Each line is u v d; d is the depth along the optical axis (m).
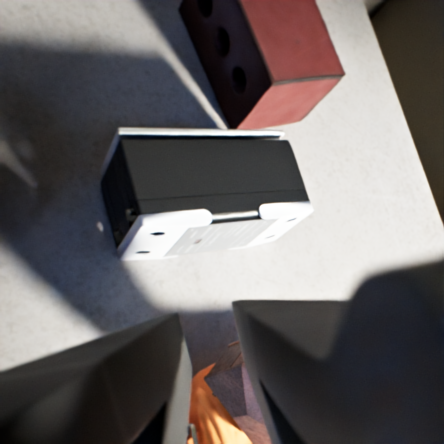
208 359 0.267
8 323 0.222
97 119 0.261
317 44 0.283
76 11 0.267
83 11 0.269
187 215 0.228
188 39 0.299
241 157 0.250
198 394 0.236
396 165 0.371
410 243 0.363
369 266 0.338
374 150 0.362
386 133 0.372
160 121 0.279
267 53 0.263
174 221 0.224
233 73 0.283
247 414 0.197
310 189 0.325
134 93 0.275
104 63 0.269
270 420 0.069
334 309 0.055
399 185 0.369
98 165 0.257
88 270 0.244
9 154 0.236
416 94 0.624
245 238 0.273
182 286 0.268
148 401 0.062
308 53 0.278
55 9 0.261
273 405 0.068
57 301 0.235
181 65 0.293
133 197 0.219
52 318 0.232
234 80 0.286
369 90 0.372
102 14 0.274
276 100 0.283
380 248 0.347
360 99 0.365
